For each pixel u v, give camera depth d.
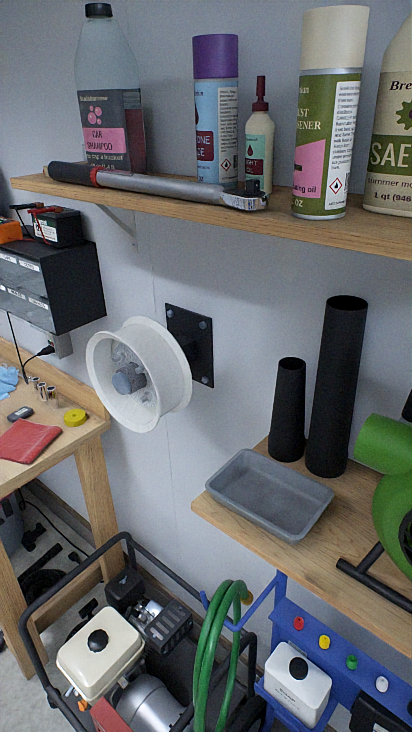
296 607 1.004
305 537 0.731
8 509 1.860
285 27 0.641
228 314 0.943
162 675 1.561
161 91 0.825
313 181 0.520
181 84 0.791
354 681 0.876
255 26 0.668
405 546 0.569
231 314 0.938
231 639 1.569
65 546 2.112
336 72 0.464
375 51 0.582
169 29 0.763
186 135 0.828
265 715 1.408
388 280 0.692
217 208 0.611
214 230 0.876
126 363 0.967
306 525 0.747
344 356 0.714
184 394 0.944
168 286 1.031
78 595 1.749
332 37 0.449
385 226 0.507
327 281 0.761
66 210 1.098
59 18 0.916
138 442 1.429
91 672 1.279
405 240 0.460
